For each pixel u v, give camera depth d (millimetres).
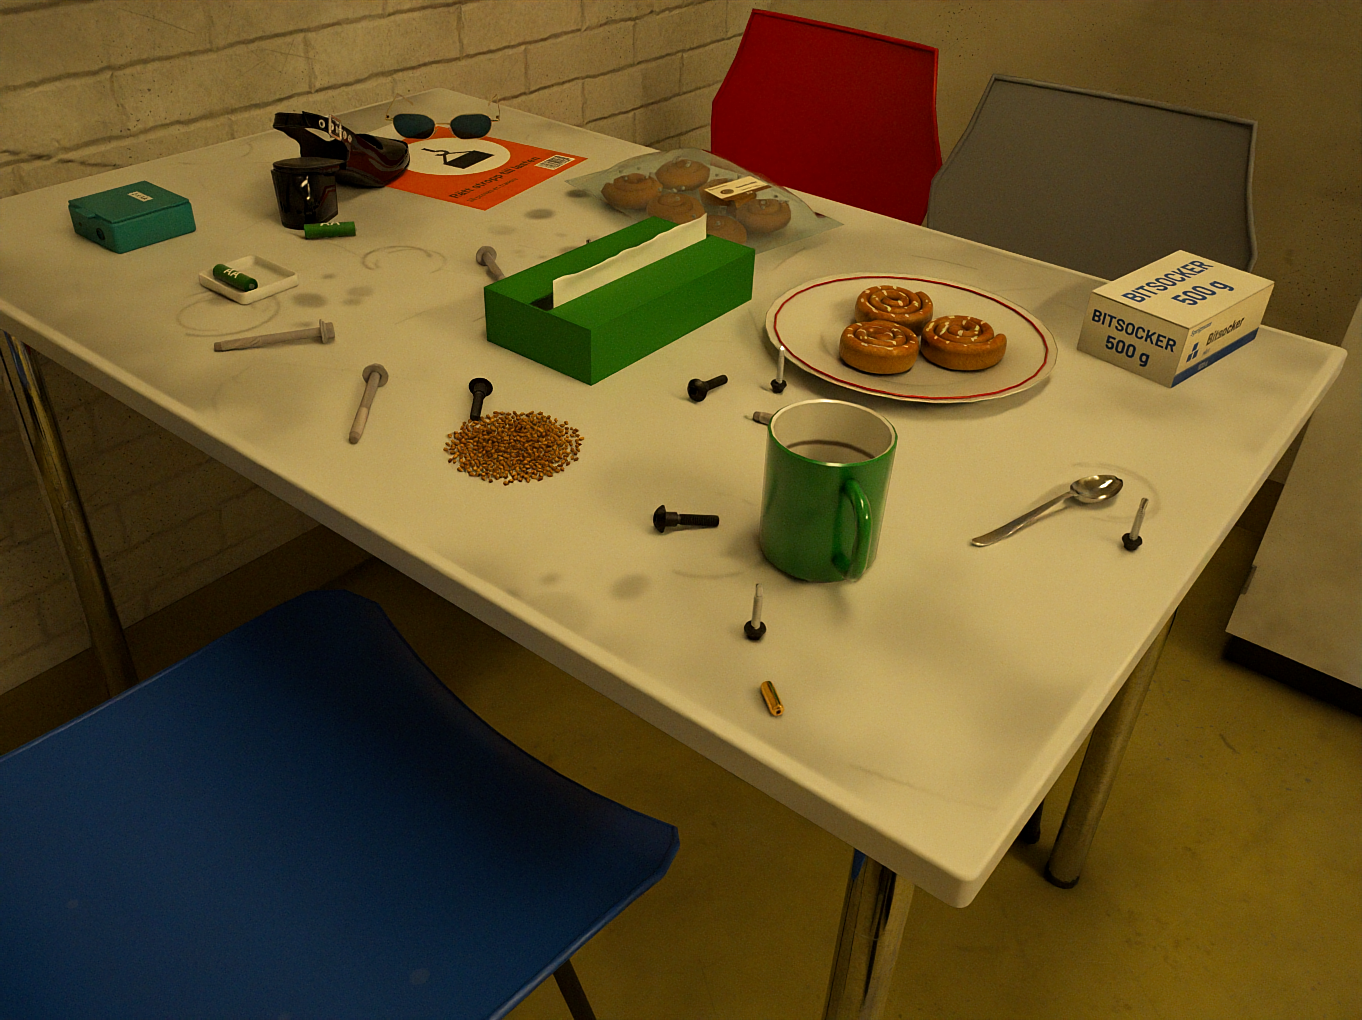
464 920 835
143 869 876
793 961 1336
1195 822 1525
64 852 879
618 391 931
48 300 1032
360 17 1526
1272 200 1824
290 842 903
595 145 1441
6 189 1260
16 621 1468
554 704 1664
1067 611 721
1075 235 1541
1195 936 1382
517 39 1755
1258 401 954
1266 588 1649
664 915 1381
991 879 1439
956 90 2068
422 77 1642
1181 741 1645
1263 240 1858
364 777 954
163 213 1137
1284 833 1515
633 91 2009
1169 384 966
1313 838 1510
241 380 925
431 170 1345
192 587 1667
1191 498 831
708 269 1013
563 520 783
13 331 1018
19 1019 750
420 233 1189
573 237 1194
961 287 1078
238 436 856
